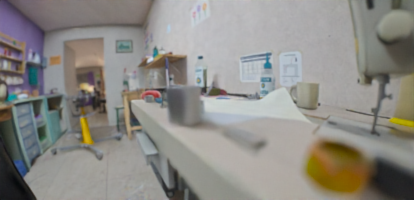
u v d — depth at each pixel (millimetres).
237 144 103
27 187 216
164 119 200
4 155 175
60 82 2441
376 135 52
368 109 153
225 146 102
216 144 107
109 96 2914
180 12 1194
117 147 1864
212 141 114
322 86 313
